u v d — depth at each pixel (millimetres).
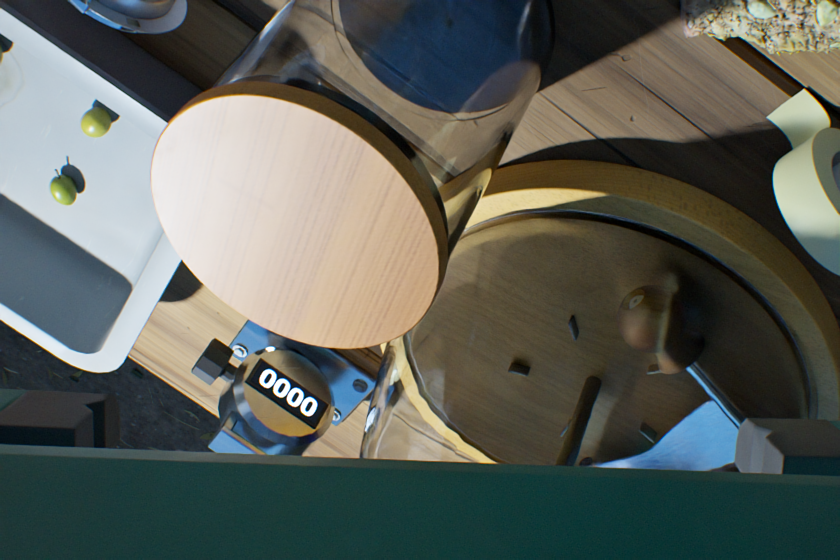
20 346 2383
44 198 645
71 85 579
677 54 455
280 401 624
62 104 590
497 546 70
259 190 371
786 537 73
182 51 545
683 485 81
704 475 85
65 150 613
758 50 445
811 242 424
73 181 622
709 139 474
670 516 75
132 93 506
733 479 83
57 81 581
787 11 413
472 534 71
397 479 80
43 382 2443
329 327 403
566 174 495
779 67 451
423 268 368
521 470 84
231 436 606
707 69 454
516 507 76
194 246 400
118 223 636
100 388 2381
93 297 669
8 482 77
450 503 76
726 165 480
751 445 131
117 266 661
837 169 430
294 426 621
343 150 348
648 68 463
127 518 72
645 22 450
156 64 544
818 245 423
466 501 76
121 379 2333
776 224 490
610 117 484
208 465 81
